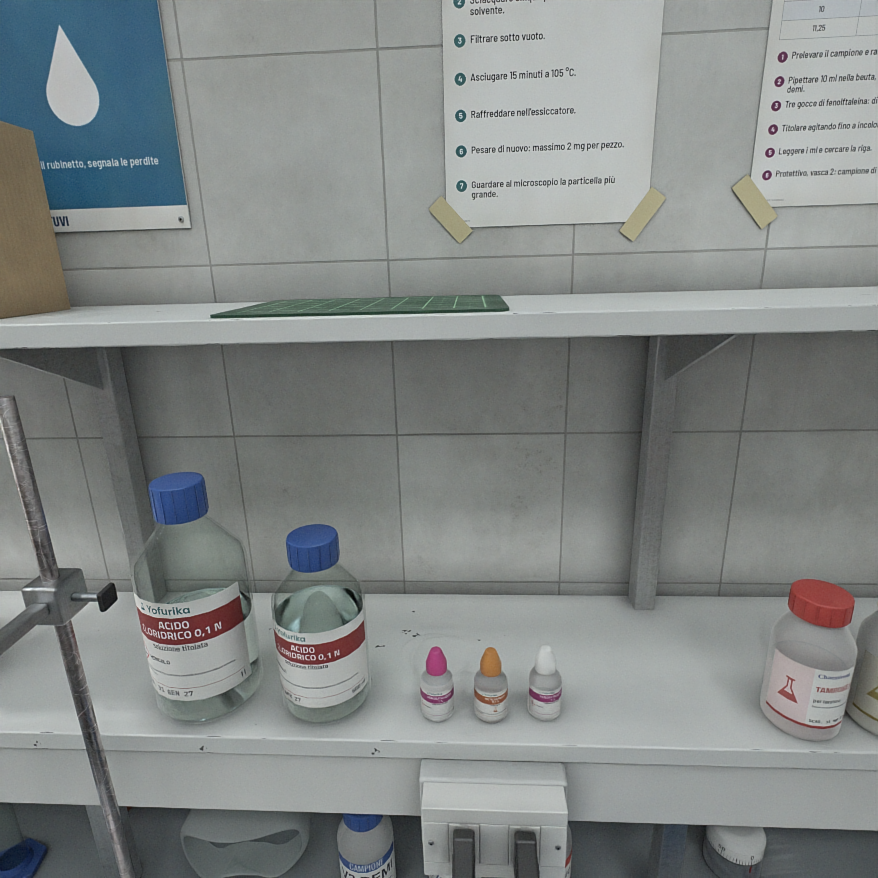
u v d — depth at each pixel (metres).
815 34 0.544
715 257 0.609
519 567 0.733
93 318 0.490
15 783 0.563
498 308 0.443
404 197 0.609
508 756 0.511
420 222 0.616
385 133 0.592
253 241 0.632
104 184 0.620
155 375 0.685
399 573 0.746
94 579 0.776
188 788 0.551
